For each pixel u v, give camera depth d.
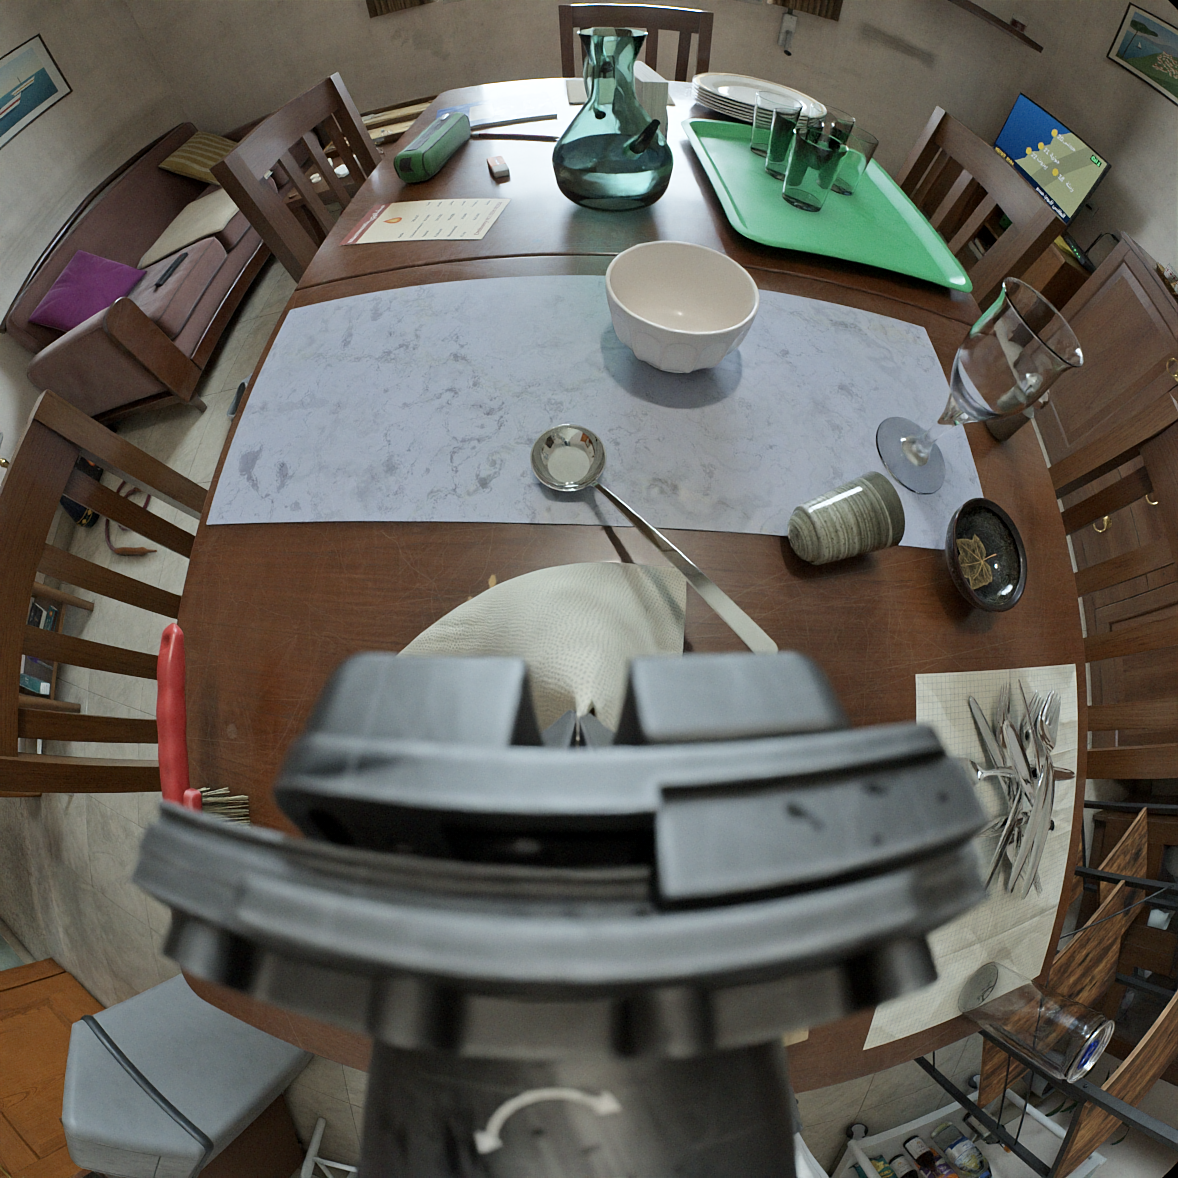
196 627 0.331
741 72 1.207
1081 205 0.656
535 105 0.555
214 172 0.353
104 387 1.045
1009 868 0.242
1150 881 0.334
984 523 0.299
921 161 0.494
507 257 0.426
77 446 0.296
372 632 0.323
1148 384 0.595
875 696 0.294
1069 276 0.853
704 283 0.346
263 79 1.043
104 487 0.353
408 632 0.322
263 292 1.522
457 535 0.339
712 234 0.425
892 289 0.403
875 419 0.352
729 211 0.409
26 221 0.538
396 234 0.451
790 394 0.360
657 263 0.338
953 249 0.520
